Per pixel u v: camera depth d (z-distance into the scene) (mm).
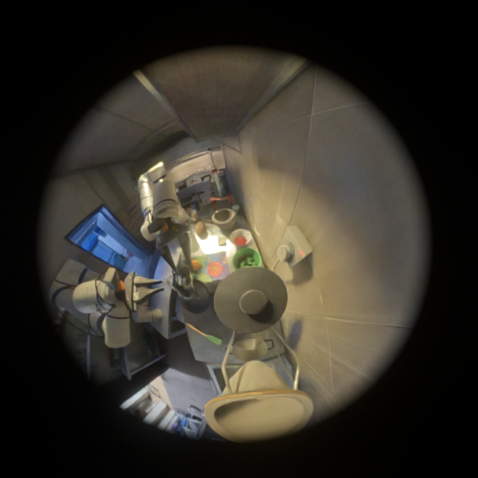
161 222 148
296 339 121
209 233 743
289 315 234
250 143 173
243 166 382
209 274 538
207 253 632
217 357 168
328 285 81
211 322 349
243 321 110
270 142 98
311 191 95
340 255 59
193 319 355
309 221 134
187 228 215
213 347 225
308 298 142
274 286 142
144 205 233
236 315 119
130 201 785
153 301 474
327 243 91
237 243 645
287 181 150
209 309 404
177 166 1750
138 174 728
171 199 192
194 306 408
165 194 173
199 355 164
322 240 105
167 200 178
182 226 207
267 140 100
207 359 148
